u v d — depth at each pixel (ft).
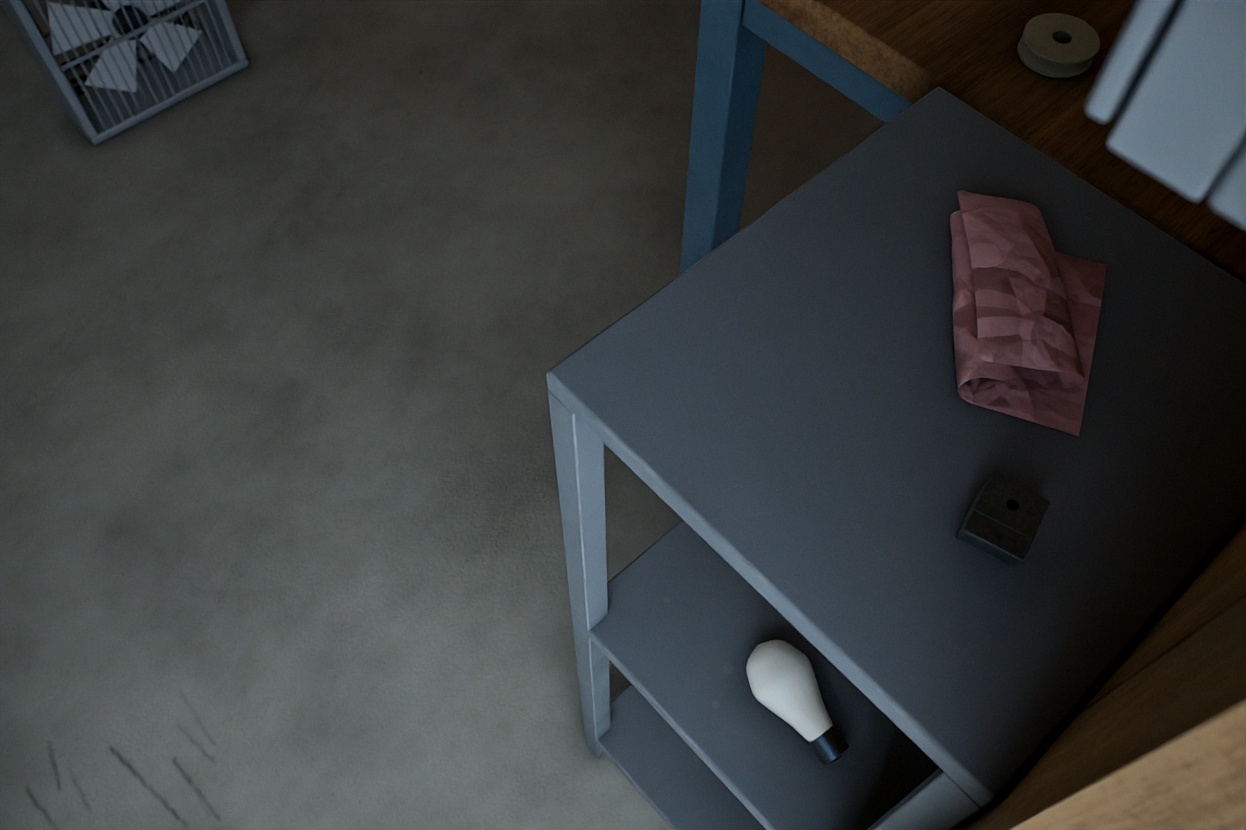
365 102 6.619
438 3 7.131
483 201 6.182
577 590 2.885
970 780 1.613
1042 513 1.723
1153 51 0.799
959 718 1.656
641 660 3.046
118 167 6.314
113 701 4.618
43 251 5.966
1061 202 2.233
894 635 1.727
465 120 6.538
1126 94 0.828
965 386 1.977
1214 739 0.884
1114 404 1.966
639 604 3.137
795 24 2.788
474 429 5.359
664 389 1.979
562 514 2.526
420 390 5.482
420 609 4.848
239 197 6.190
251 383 5.501
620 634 3.087
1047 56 2.502
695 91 3.531
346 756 4.498
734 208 3.972
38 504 5.124
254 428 5.356
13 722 4.568
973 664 1.702
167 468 5.232
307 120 6.532
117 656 4.725
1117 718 1.300
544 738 4.541
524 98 6.644
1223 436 1.930
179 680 4.668
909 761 2.899
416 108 6.592
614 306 5.778
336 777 4.452
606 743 4.209
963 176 2.272
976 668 1.698
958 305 2.031
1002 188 2.254
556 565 4.967
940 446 1.916
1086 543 1.816
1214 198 0.808
